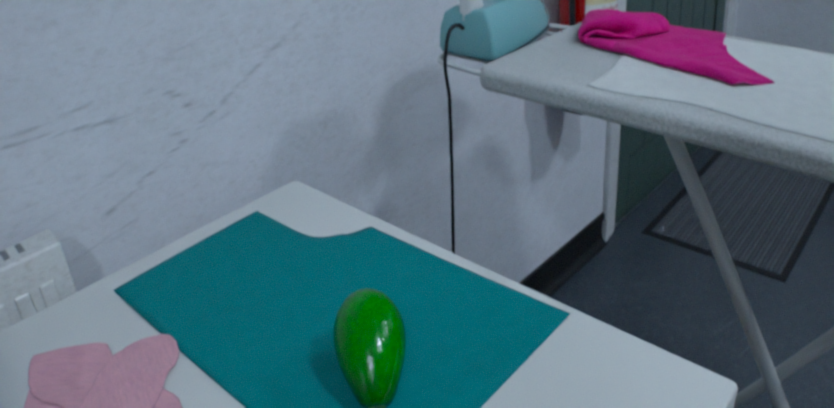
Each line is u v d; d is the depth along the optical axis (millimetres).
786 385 1573
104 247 936
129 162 934
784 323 1769
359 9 1186
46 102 823
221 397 627
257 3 1027
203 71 987
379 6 1220
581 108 826
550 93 851
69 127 854
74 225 893
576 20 1543
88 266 923
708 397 579
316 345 681
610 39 987
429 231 1504
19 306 779
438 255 814
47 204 857
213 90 1009
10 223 824
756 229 2177
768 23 2623
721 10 2552
